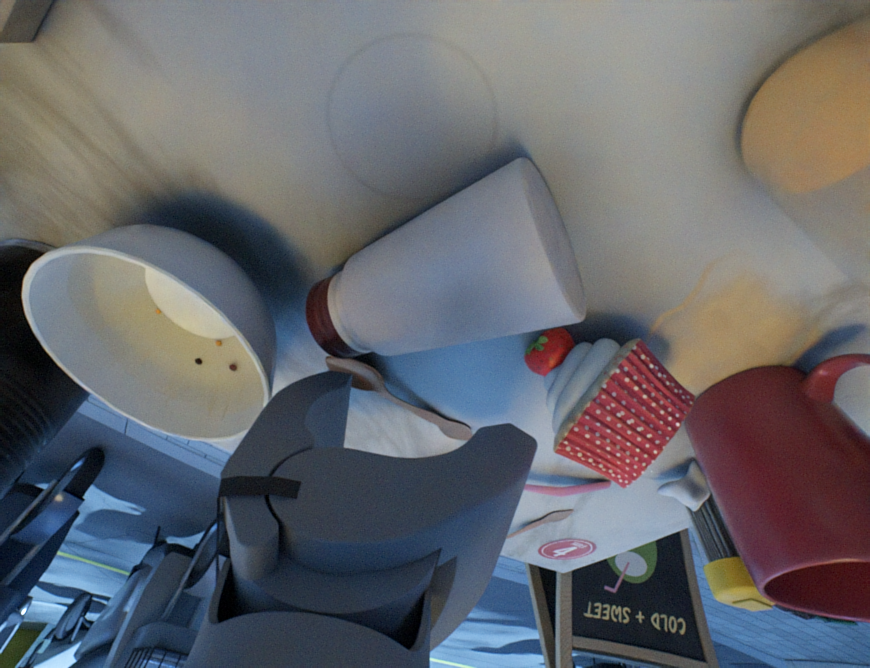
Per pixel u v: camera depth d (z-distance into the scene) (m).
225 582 0.109
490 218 0.130
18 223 0.207
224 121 0.164
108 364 0.204
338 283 0.178
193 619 1.899
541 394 0.245
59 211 0.199
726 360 0.215
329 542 0.100
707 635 0.886
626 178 0.163
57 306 0.175
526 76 0.144
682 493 0.265
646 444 0.162
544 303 0.129
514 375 0.237
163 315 0.222
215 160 0.175
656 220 0.172
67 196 0.193
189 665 0.084
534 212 0.122
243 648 0.080
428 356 0.234
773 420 0.191
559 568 0.422
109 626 2.103
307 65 0.149
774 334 0.201
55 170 0.185
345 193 0.180
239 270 0.176
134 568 2.633
